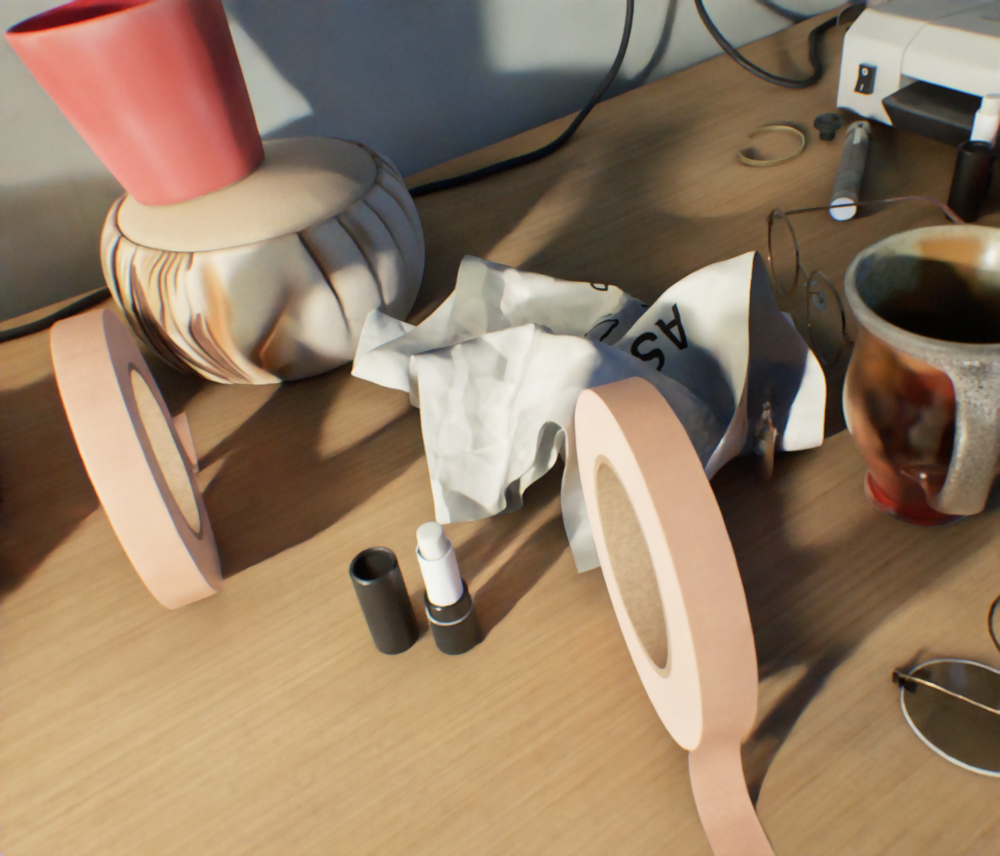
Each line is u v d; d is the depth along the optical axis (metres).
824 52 0.865
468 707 0.378
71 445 0.537
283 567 0.448
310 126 0.722
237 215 0.515
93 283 0.690
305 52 0.694
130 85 0.476
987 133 0.606
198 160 0.510
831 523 0.433
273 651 0.411
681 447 0.290
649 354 0.450
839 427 0.481
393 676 0.394
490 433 0.469
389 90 0.744
